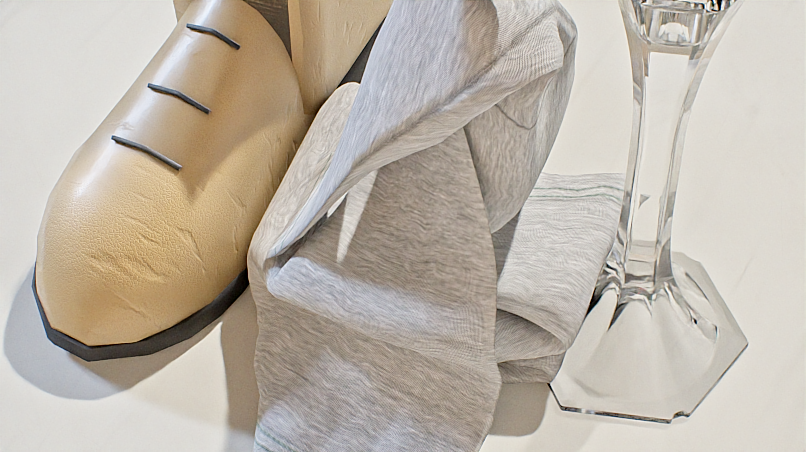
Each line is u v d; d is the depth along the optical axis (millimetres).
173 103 865
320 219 875
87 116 964
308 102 911
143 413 859
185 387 867
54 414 860
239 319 889
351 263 833
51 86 977
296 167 892
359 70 947
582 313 837
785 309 889
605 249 848
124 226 848
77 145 953
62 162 947
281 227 872
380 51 757
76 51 991
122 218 849
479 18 711
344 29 910
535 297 832
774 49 985
